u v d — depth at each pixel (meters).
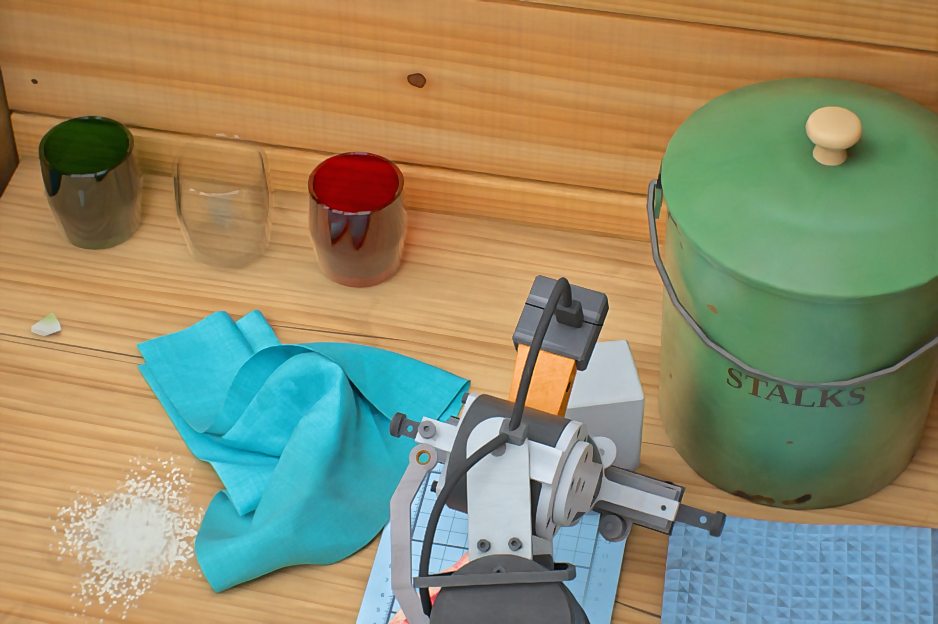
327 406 1.179
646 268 1.323
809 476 1.163
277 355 1.238
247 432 1.199
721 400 1.145
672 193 1.103
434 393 1.239
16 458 1.212
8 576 1.153
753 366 1.111
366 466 1.198
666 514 1.065
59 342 1.277
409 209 1.366
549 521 0.967
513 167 1.324
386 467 1.202
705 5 1.206
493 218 1.357
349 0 1.257
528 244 1.338
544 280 1.005
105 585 1.148
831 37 1.204
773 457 1.156
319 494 1.148
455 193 1.348
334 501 1.156
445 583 0.929
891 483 1.199
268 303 1.301
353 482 1.184
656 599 1.142
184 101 1.341
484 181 1.337
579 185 1.324
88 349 1.273
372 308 1.298
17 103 1.371
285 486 1.157
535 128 1.298
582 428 0.978
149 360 1.258
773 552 1.152
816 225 1.068
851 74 1.222
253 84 1.319
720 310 1.100
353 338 1.280
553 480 0.947
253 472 1.181
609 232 1.345
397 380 1.239
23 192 1.372
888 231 1.068
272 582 1.150
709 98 1.255
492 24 1.249
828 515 1.183
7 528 1.176
